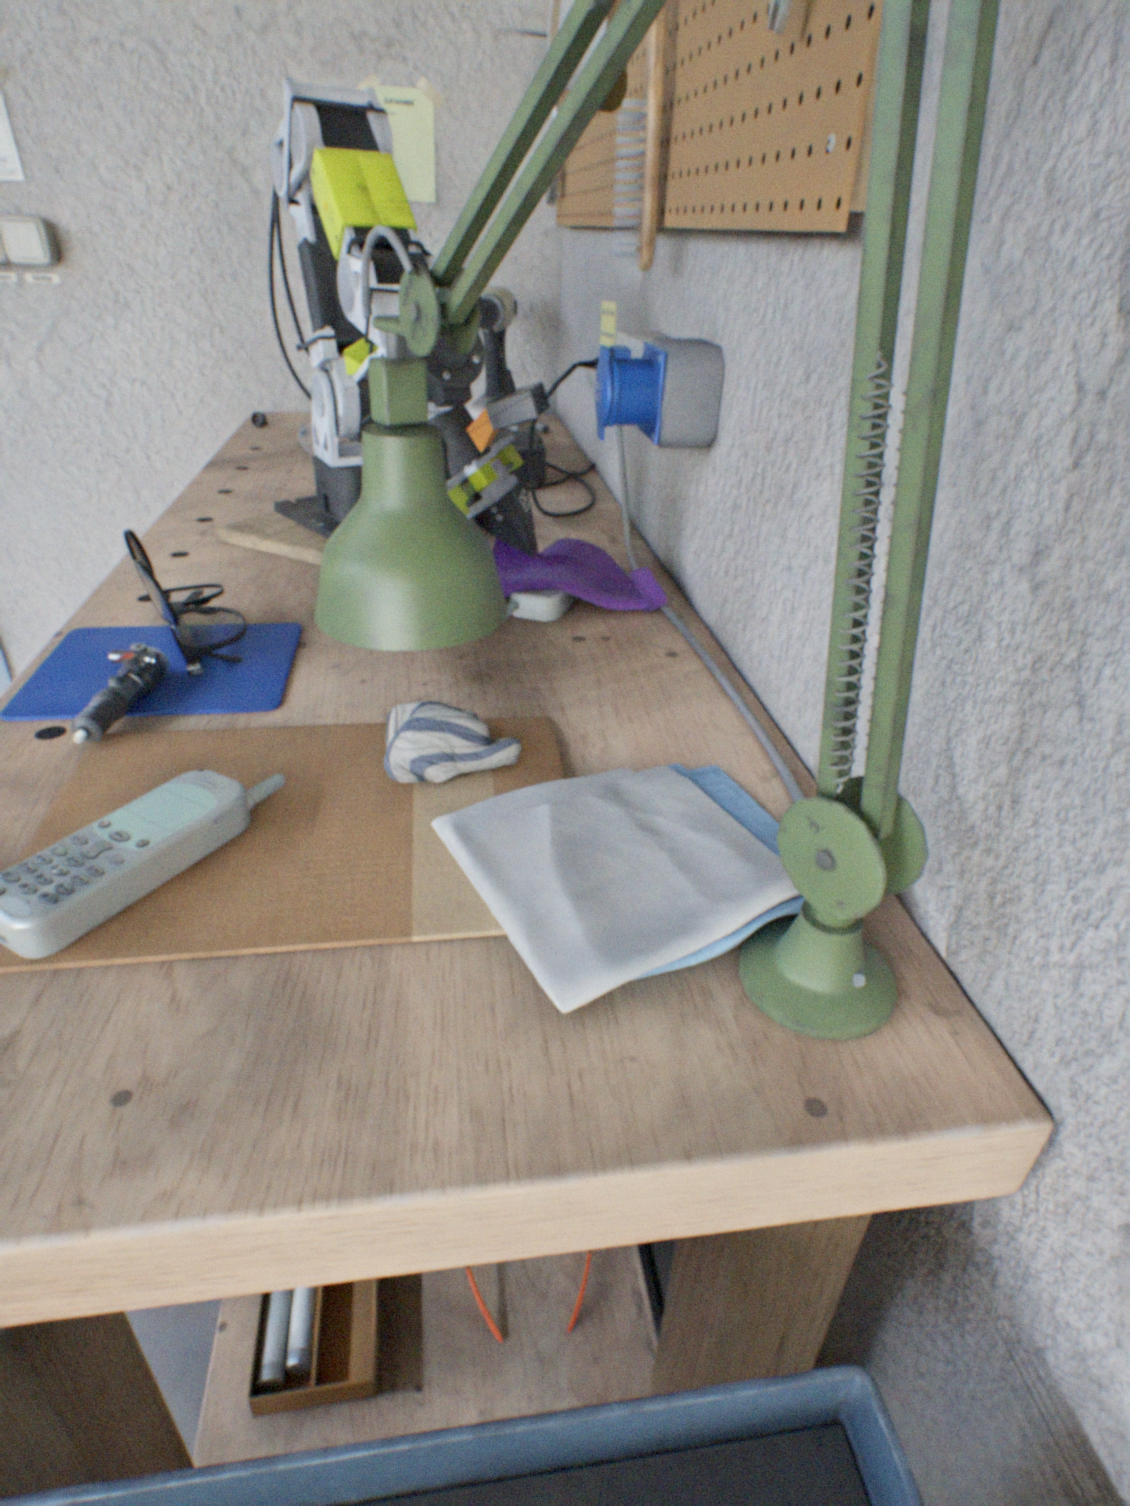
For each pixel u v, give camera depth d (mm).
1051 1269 353
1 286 1390
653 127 719
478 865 442
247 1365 829
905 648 310
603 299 1147
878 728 328
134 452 1546
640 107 826
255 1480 281
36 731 566
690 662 695
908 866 356
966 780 396
